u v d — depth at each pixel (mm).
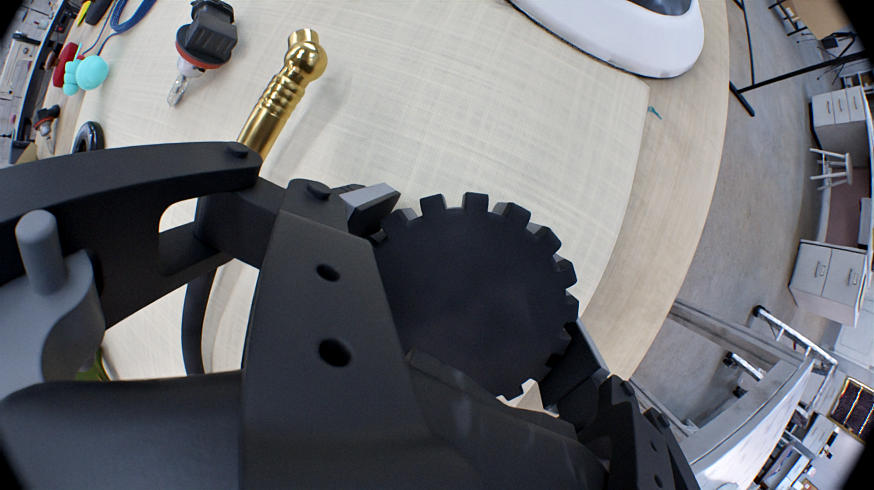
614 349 106
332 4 86
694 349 1049
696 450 151
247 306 107
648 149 92
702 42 71
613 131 92
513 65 89
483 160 96
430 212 68
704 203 94
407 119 94
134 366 122
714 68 81
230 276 106
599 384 60
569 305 69
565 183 96
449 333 73
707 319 342
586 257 100
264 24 88
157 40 86
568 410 60
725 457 121
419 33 89
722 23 73
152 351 117
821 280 620
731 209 927
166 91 92
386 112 94
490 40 88
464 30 88
